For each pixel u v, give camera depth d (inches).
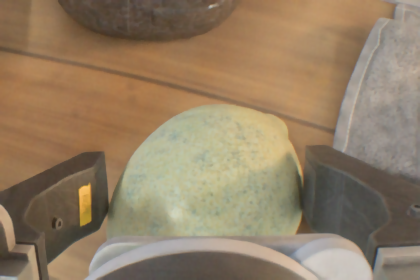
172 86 9.08
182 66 9.18
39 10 11.07
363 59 7.31
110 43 9.99
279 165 5.34
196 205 5.33
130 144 8.89
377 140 6.84
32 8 11.17
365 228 3.87
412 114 6.80
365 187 3.85
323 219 4.77
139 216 5.85
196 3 7.81
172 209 5.47
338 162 4.59
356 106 7.30
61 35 10.52
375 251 2.81
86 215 6.12
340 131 7.22
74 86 9.84
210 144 5.58
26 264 3.93
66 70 10.08
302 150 7.63
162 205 5.58
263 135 5.58
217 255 2.23
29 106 10.01
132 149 8.83
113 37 9.79
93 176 6.11
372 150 6.78
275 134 5.69
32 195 5.35
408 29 6.77
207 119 5.94
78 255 8.36
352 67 7.82
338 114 7.60
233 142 5.49
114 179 8.72
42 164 9.35
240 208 5.18
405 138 6.55
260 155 5.38
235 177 5.29
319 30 8.39
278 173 5.29
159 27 8.69
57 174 5.99
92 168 6.08
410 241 2.66
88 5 8.98
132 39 9.60
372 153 6.76
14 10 11.34
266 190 5.20
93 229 6.27
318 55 8.20
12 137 9.83
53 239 5.67
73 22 10.57
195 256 2.26
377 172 4.05
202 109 6.32
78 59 10.09
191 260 2.24
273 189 5.22
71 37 10.40
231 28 9.14
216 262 2.16
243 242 2.34
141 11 8.51
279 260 2.19
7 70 10.61
